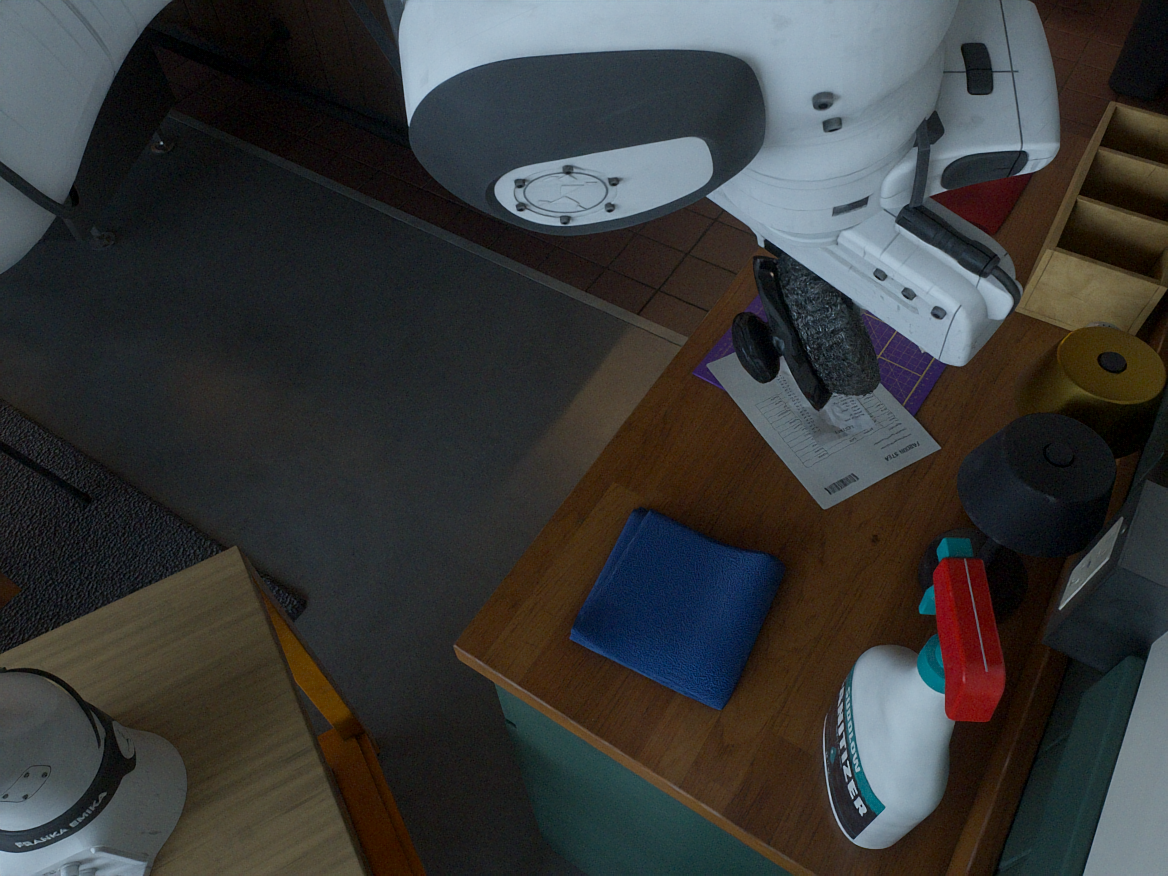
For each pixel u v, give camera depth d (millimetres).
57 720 703
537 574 828
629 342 2195
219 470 2003
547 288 2312
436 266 2371
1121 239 980
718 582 802
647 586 806
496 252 2397
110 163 2373
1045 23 2977
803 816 699
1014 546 660
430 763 1613
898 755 575
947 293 369
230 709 928
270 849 848
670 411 935
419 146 279
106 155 2354
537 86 247
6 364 2207
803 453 898
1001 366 959
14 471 2002
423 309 2279
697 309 2254
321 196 2552
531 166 264
